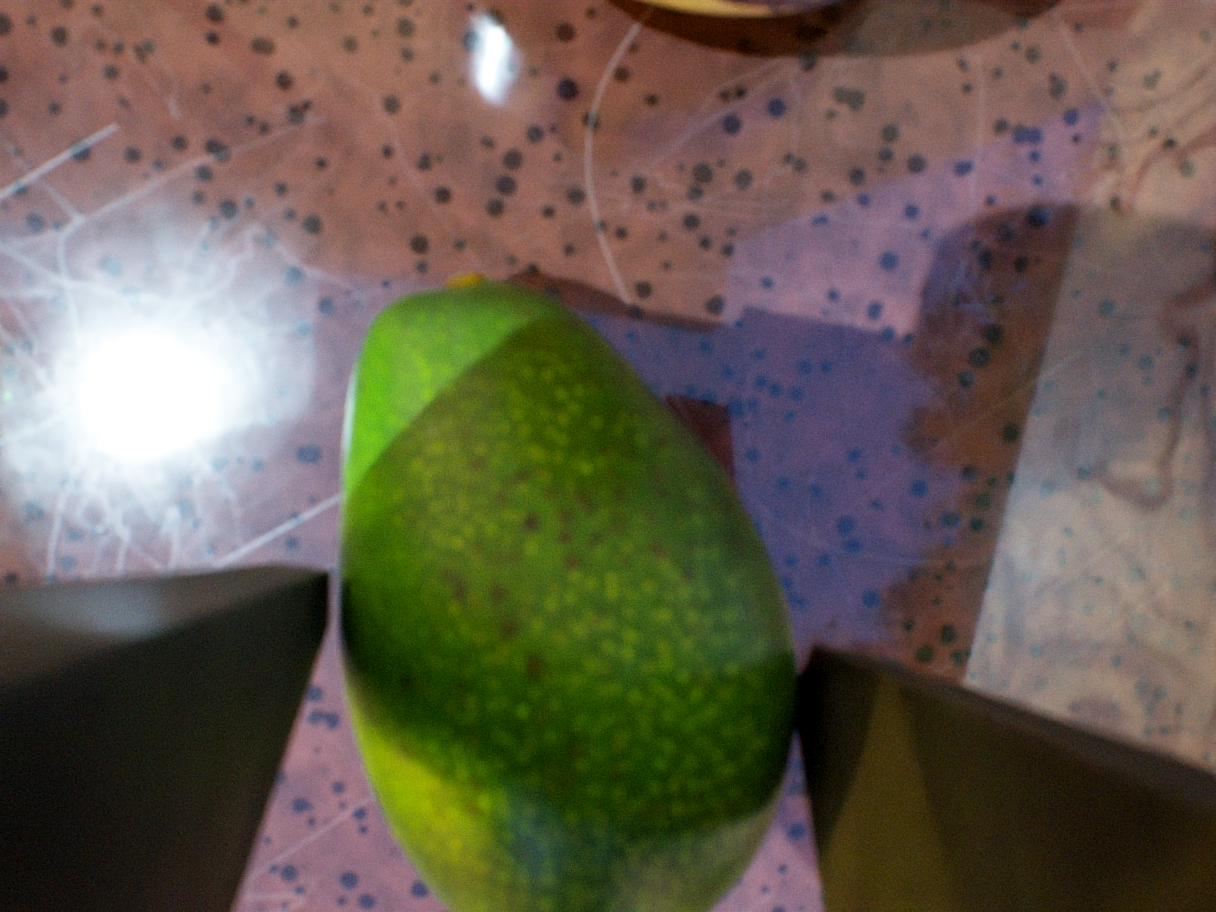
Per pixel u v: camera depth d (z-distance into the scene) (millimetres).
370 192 143
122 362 143
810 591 157
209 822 75
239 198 141
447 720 97
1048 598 160
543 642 95
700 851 100
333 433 147
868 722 100
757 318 150
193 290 143
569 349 115
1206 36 149
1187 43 149
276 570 102
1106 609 161
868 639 159
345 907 158
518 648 95
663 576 99
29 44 136
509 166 144
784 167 147
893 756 93
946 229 150
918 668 160
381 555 105
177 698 61
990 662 161
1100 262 152
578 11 141
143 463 146
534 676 95
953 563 158
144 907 62
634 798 95
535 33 141
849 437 153
